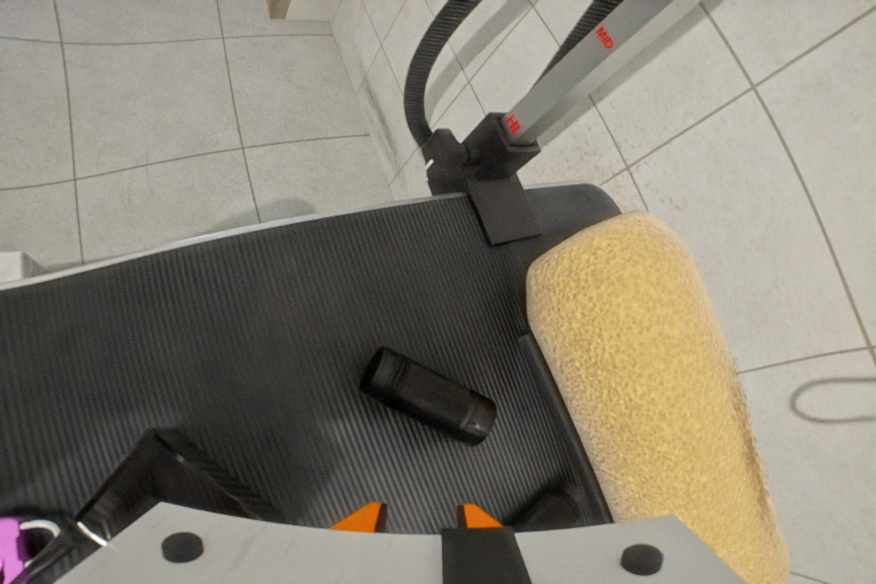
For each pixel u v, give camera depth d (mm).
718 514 214
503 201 344
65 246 657
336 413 243
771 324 389
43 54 714
